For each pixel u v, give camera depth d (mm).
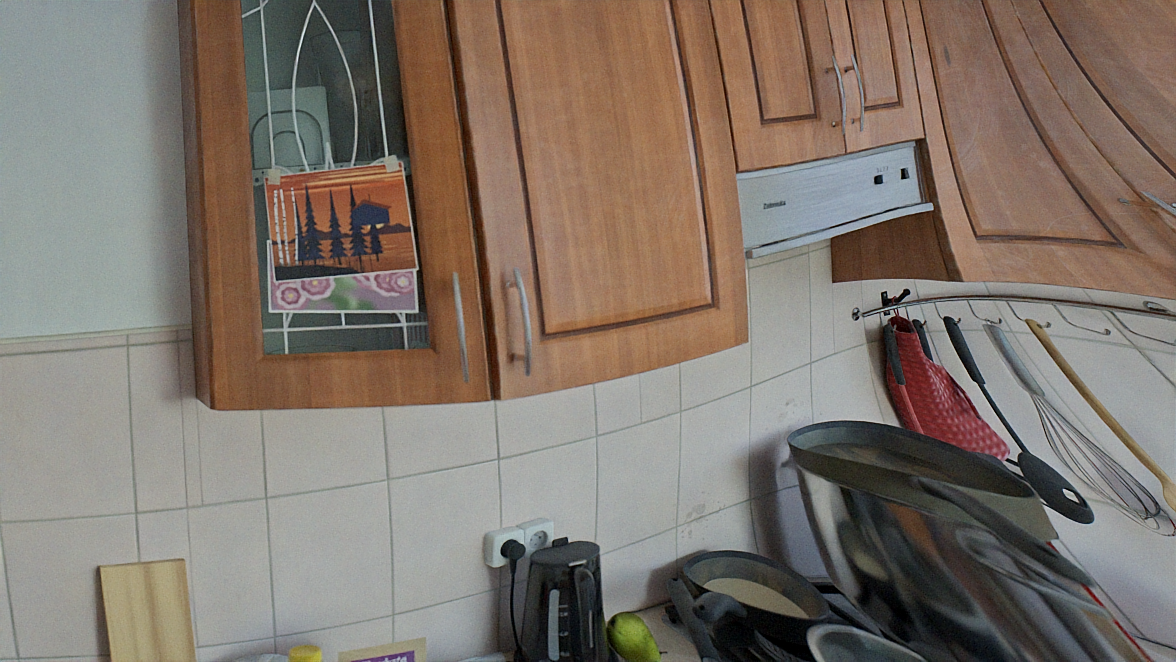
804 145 1364
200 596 1256
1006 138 1512
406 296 1203
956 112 1499
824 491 1350
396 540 1346
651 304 1221
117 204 1401
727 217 1290
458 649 1305
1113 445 1721
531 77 1273
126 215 1399
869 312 1638
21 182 1376
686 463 1491
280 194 1279
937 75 1513
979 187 1460
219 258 1273
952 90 1512
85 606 1213
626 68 1316
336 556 1318
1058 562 1088
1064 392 1738
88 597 1219
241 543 1294
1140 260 1476
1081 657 1236
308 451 1357
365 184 1252
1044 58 1596
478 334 1160
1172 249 1495
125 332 1344
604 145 1271
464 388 1148
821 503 1357
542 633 1212
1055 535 1279
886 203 1413
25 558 1217
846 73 1432
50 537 1235
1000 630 1245
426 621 1312
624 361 1188
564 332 1186
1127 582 1634
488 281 1177
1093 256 1461
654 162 1284
